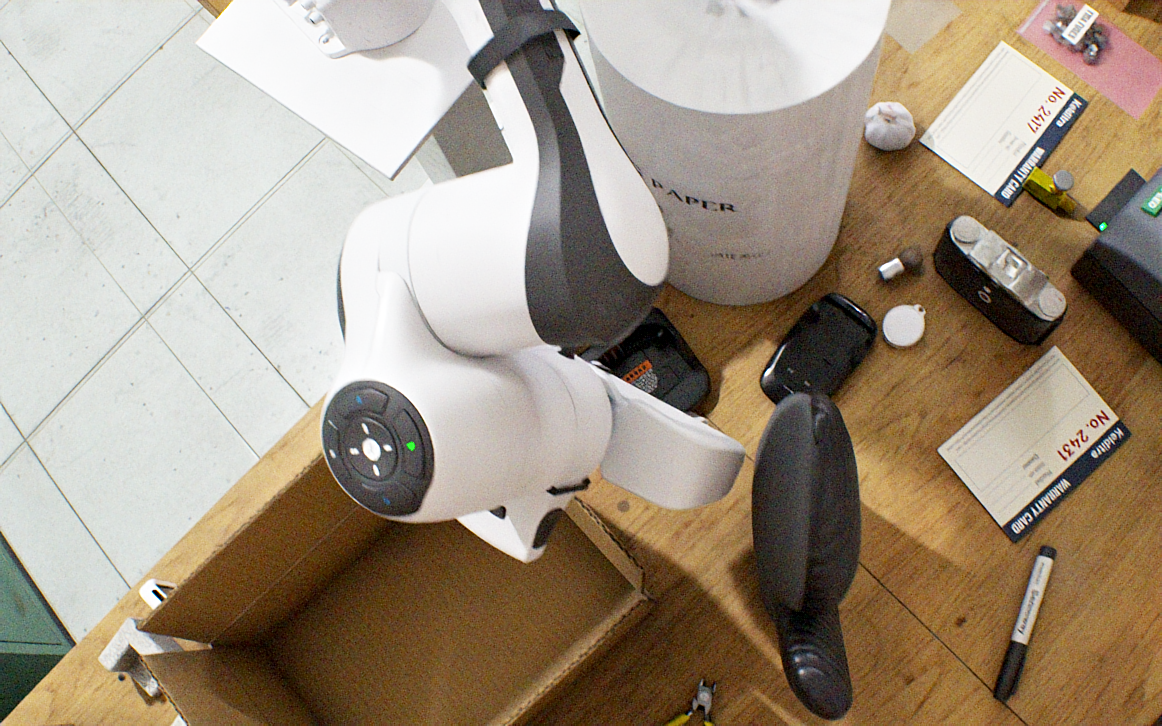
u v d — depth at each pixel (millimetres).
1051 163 978
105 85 2272
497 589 959
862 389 954
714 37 650
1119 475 890
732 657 912
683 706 908
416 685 949
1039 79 1000
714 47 649
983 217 976
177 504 1969
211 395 2017
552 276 494
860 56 630
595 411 623
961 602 889
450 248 521
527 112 496
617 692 921
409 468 504
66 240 2178
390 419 503
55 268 2164
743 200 759
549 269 493
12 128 2294
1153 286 826
